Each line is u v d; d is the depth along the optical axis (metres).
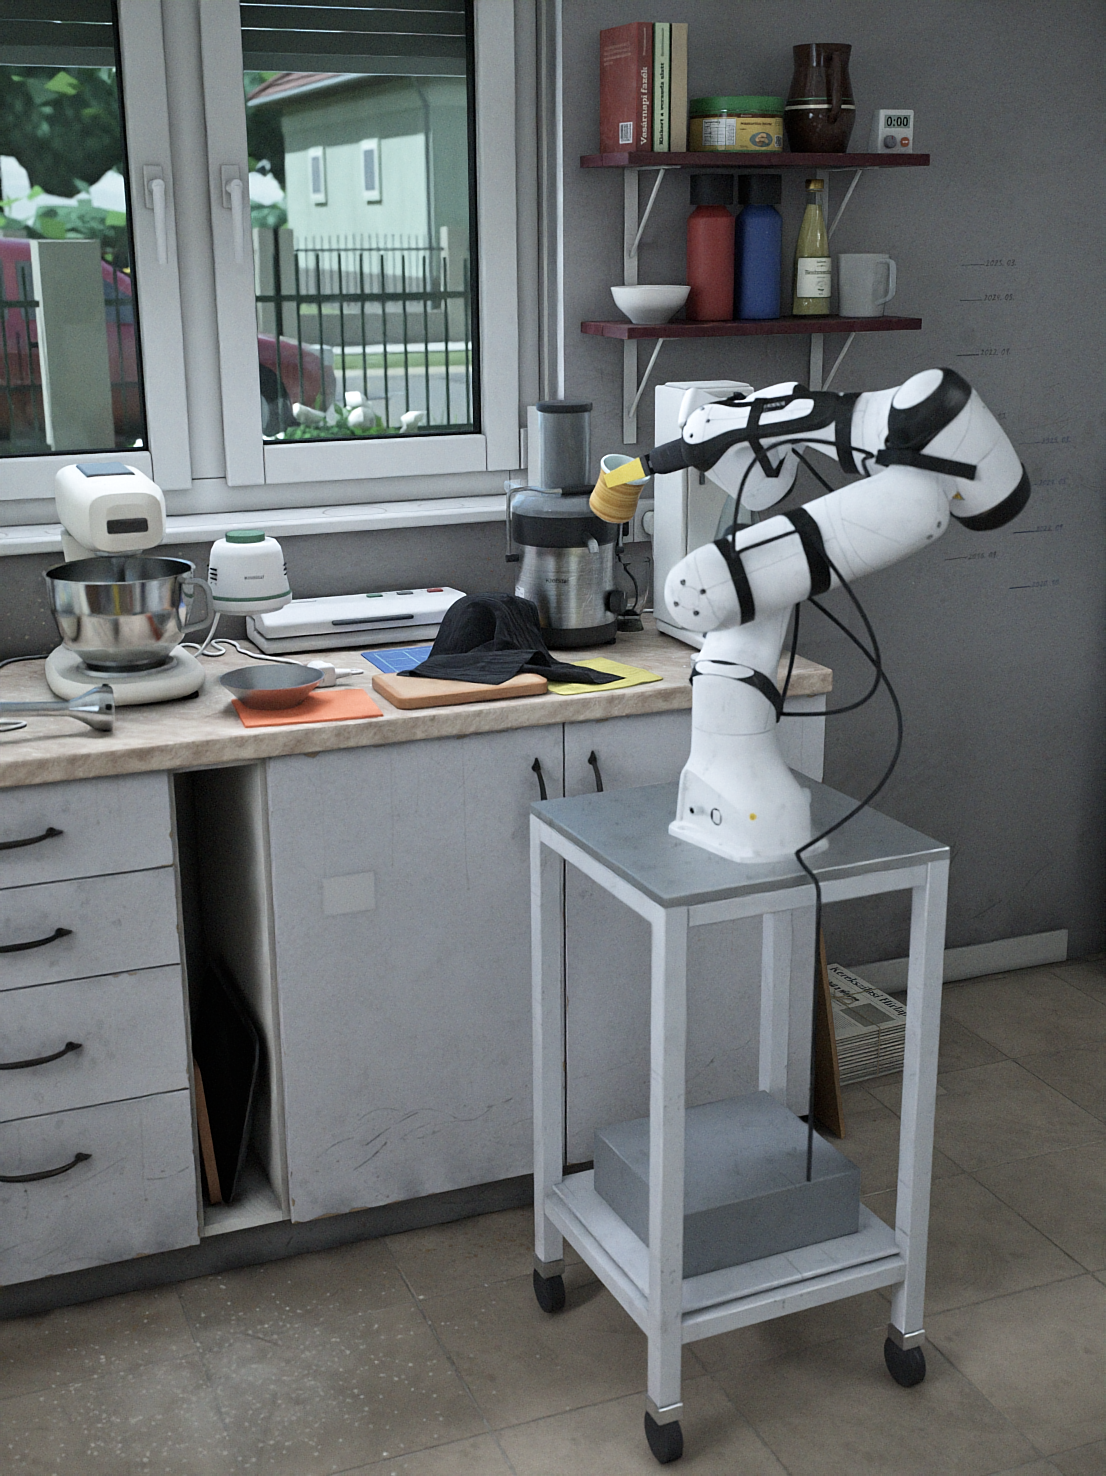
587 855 2.350
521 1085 2.859
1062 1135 3.226
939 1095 3.376
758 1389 2.532
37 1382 2.559
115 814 2.494
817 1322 2.685
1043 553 3.690
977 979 3.888
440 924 2.730
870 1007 3.507
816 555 2.179
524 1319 2.696
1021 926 3.925
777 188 3.137
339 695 2.703
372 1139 2.782
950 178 3.386
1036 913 3.931
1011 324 3.520
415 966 2.733
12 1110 2.548
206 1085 3.045
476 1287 2.781
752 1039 3.009
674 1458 2.365
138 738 2.500
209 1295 2.762
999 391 3.549
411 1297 2.753
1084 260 3.546
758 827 2.277
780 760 2.345
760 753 2.329
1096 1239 2.898
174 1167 2.667
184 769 2.536
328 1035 2.707
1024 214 3.467
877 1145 3.195
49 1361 2.606
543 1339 2.648
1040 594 3.714
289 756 2.569
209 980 3.052
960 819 3.786
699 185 3.097
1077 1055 3.533
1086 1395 2.516
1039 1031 3.638
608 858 2.286
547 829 2.463
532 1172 2.910
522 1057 2.847
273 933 2.652
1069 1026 3.660
